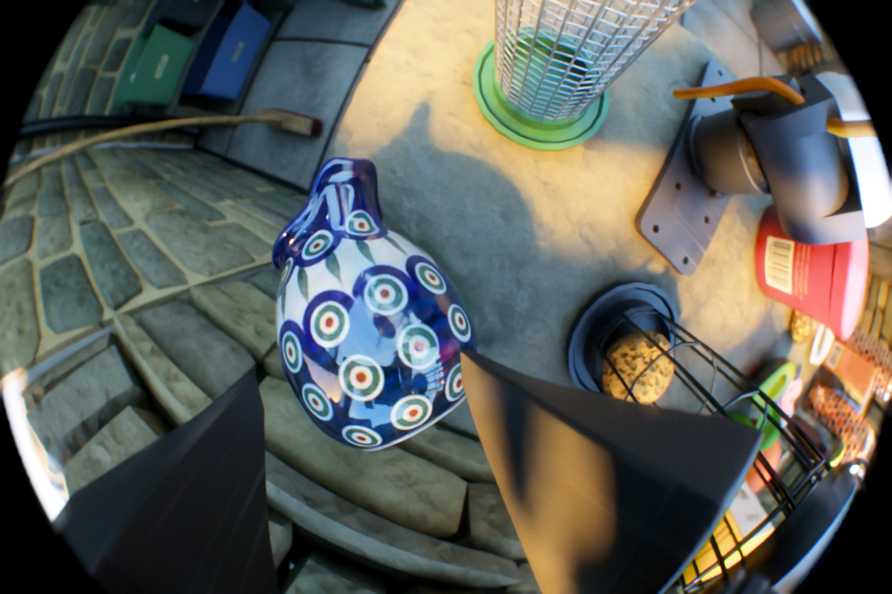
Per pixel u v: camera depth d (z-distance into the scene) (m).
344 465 0.195
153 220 0.321
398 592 0.152
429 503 0.193
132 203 0.319
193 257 0.314
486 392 0.069
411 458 0.232
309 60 0.862
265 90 0.918
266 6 0.737
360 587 0.112
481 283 0.208
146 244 0.265
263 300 0.341
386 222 0.207
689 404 0.205
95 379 0.089
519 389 0.056
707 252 0.169
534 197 0.186
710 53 0.114
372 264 0.123
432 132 0.185
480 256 0.203
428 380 0.114
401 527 0.157
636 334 0.157
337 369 0.106
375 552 0.138
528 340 0.213
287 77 0.893
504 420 0.061
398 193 0.200
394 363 0.109
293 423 0.207
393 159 0.194
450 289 0.144
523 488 0.054
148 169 0.499
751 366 0.181
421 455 0.259
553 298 0.202
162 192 0.442
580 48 0.066
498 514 0.201
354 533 0.137
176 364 0.180
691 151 0.136
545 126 0.156
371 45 0.827
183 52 0.467
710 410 0.112
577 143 0.161
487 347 0.220
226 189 0.657
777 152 0.051
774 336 0.166
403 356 0.111
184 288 0.262
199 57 0.672
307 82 0.892
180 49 0.443
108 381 0.101
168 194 0.445
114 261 0.189
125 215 0.276
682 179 0.150
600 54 0.065
